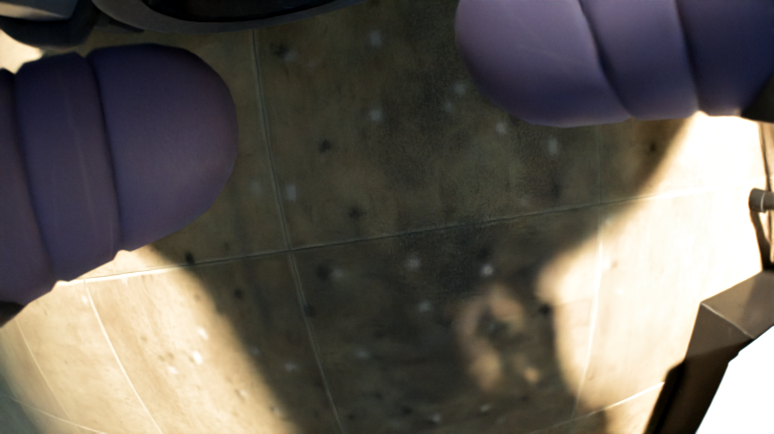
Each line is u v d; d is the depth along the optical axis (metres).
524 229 0.234
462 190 0.226
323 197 0.225
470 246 0.237
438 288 0.243
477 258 0.238
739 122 0.209
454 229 0.233
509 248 0.238
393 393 0.271
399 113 0.212
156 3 0.103
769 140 0.212
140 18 0.107
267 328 0.252
